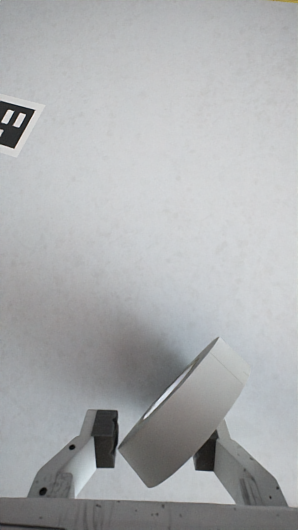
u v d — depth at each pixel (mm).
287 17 222
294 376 163
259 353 169
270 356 168
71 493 97
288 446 156
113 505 83
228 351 126
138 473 115
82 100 240
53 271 207
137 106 228
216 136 209
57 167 228
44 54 261
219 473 116
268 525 78
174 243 195
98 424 123
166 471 103
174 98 223
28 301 205
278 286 176
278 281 177
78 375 186
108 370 183
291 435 157
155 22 245
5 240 221
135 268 196
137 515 80
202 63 226
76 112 238
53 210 219
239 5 233
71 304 198
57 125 239
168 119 220
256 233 187
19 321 203
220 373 113
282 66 212
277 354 168
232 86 216
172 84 227
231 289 181
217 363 115
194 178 204
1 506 84
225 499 156
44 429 182
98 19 259
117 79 238
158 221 201
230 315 178
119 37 249
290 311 172
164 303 187
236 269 183
